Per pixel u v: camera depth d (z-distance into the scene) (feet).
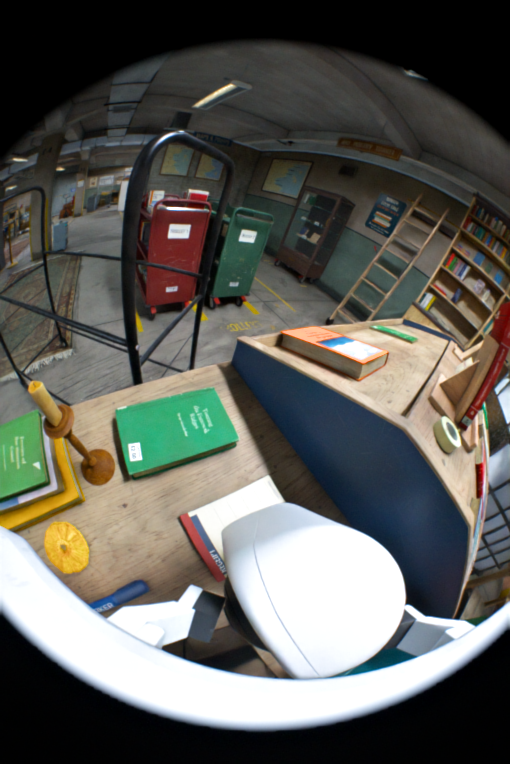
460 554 0.442
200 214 3.959
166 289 5.103
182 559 0.677
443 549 0.523
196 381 1.336
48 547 0.408
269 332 6.904
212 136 7.083
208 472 0.992
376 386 1.155
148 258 4.104
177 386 1.265
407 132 2.692
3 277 4.540
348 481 0.942
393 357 1.660
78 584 0.380
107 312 5.274
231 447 1.110
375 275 9.125
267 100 3.954
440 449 0.752
